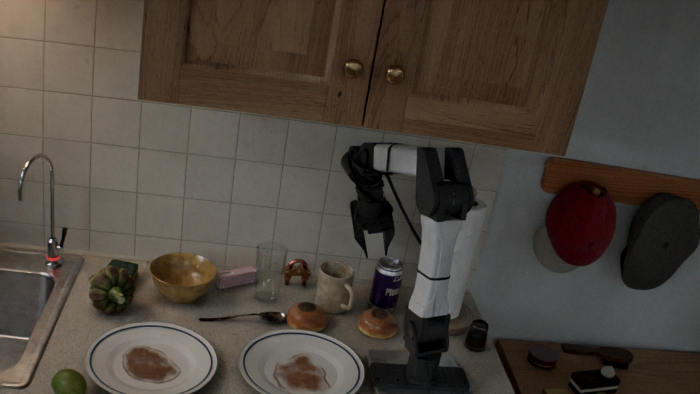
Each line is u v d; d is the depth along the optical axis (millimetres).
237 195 1717
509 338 2030
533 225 1877
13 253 1657
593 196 1746
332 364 1524
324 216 1773
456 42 1299
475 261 1891
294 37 1255
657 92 1754
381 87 1318
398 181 1759
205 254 1774
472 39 1301
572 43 1328
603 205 1749
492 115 1372
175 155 1650
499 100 1368
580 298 2003
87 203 1670
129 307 1568
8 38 1473
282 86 1291
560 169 1793
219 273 1705
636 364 2013
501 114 1373
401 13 1261
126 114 1590
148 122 1606
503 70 1335
